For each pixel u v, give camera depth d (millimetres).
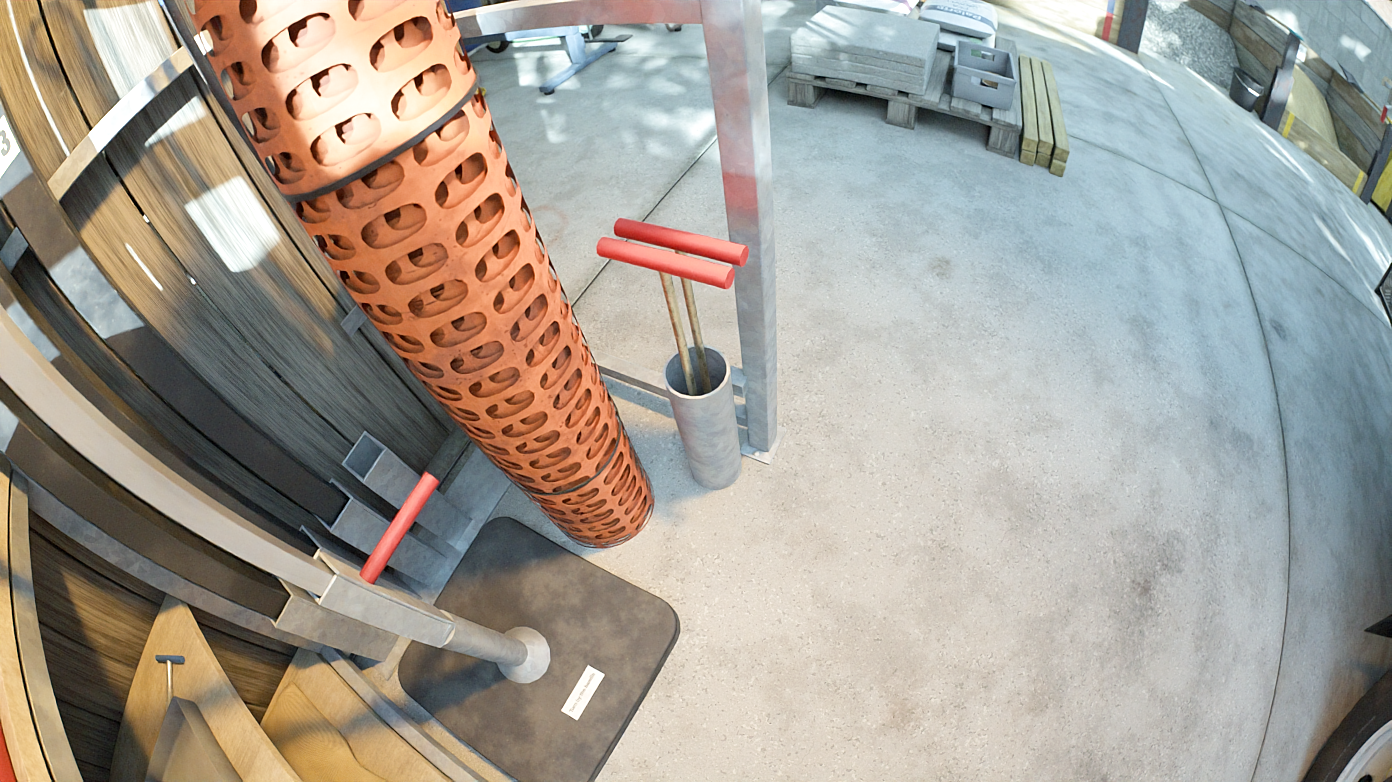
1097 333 1015
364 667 784
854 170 1440
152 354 346
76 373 251
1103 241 1183
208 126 402
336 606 375
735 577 845
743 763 659
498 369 486
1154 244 1159
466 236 388
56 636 226
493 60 2528
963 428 940
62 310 270
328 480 764
